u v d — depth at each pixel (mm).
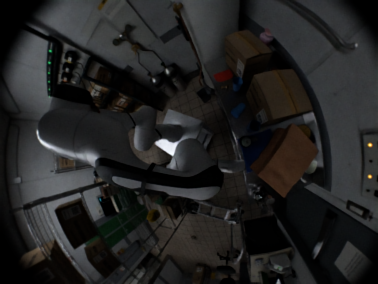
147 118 369
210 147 1492
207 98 1361
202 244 1647
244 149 538
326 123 225
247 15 272
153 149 1905
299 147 295
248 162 532
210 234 1561
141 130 372
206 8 205
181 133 705
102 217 1138
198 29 374
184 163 188
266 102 311
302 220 481
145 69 998
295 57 235
